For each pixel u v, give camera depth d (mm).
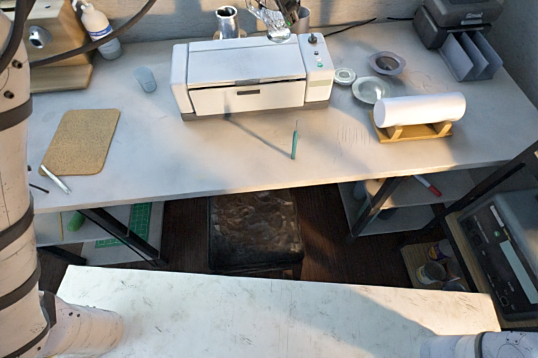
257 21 997
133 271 729
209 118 796
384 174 714
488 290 830
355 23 1044
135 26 965
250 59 728
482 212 806
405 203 999
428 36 918
